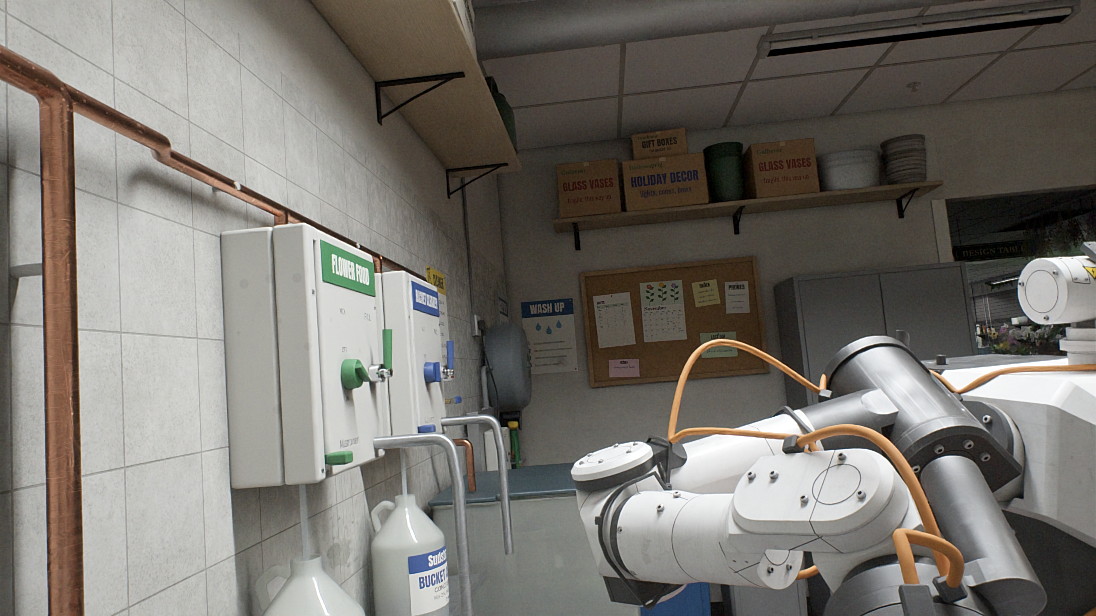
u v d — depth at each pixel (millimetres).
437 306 1787
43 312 646
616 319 4071
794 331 3669
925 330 3527
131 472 798
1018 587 363
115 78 833
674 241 4094
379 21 1589
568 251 4142
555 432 4057
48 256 648
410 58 1781
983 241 9995
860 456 432
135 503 800
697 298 4041
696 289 4046
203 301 974
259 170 1175
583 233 4144
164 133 920
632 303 4072
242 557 1013
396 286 1517
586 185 3877
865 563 402
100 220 786
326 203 1458
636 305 4069
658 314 4053
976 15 2914
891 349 704
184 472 896
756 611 3444
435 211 2488
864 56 3297
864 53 3264
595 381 4051
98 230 781
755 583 493
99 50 810
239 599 995
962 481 422
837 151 4059
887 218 4003
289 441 996
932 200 3983
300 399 1000
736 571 494
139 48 884
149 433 835
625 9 2343
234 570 989
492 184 3998
